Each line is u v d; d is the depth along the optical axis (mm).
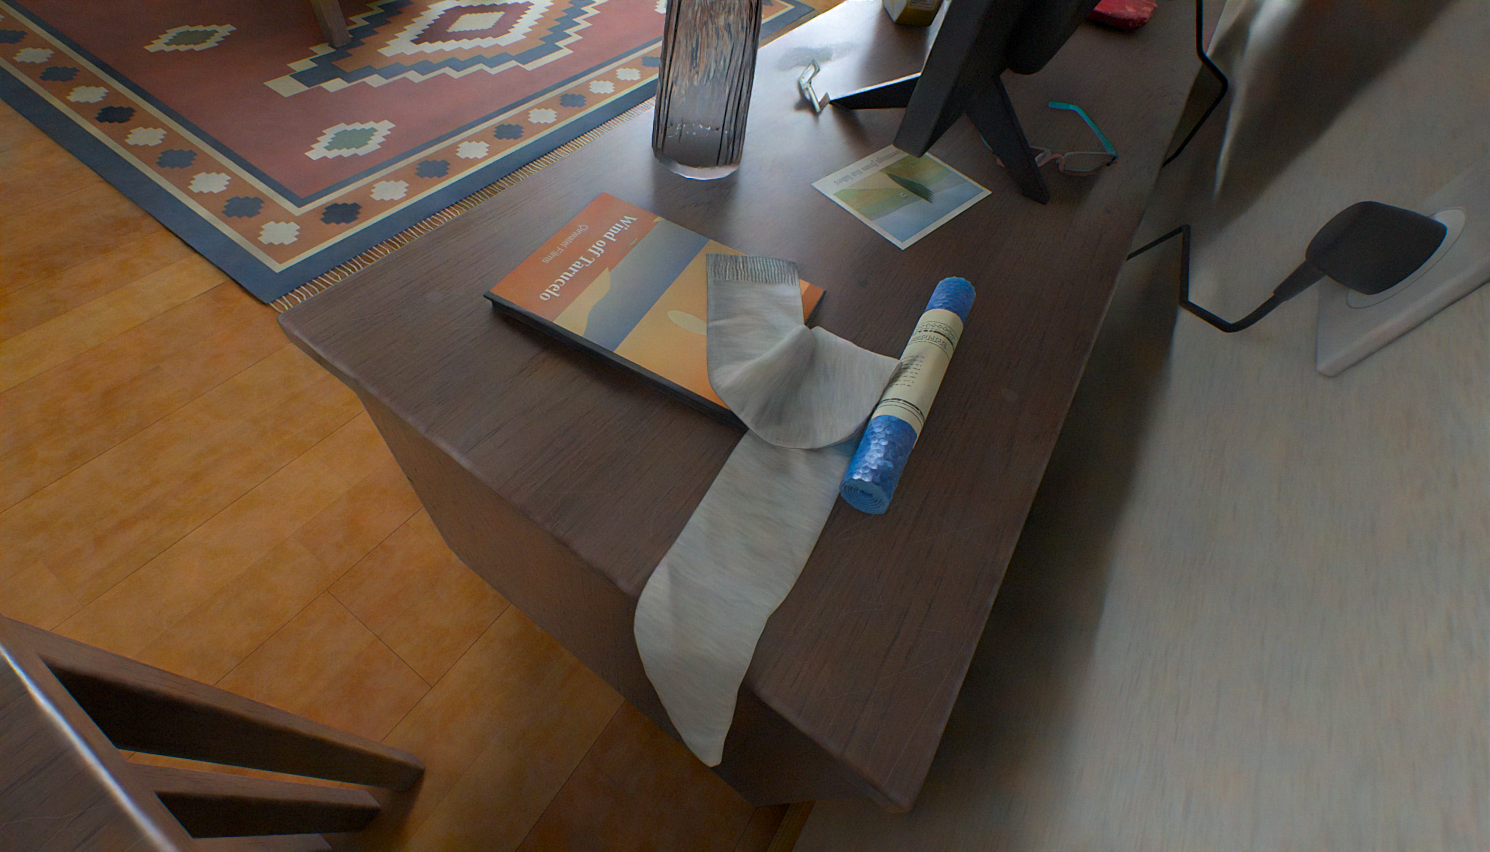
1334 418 261
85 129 1160
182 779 348
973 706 418
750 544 313
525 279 385
